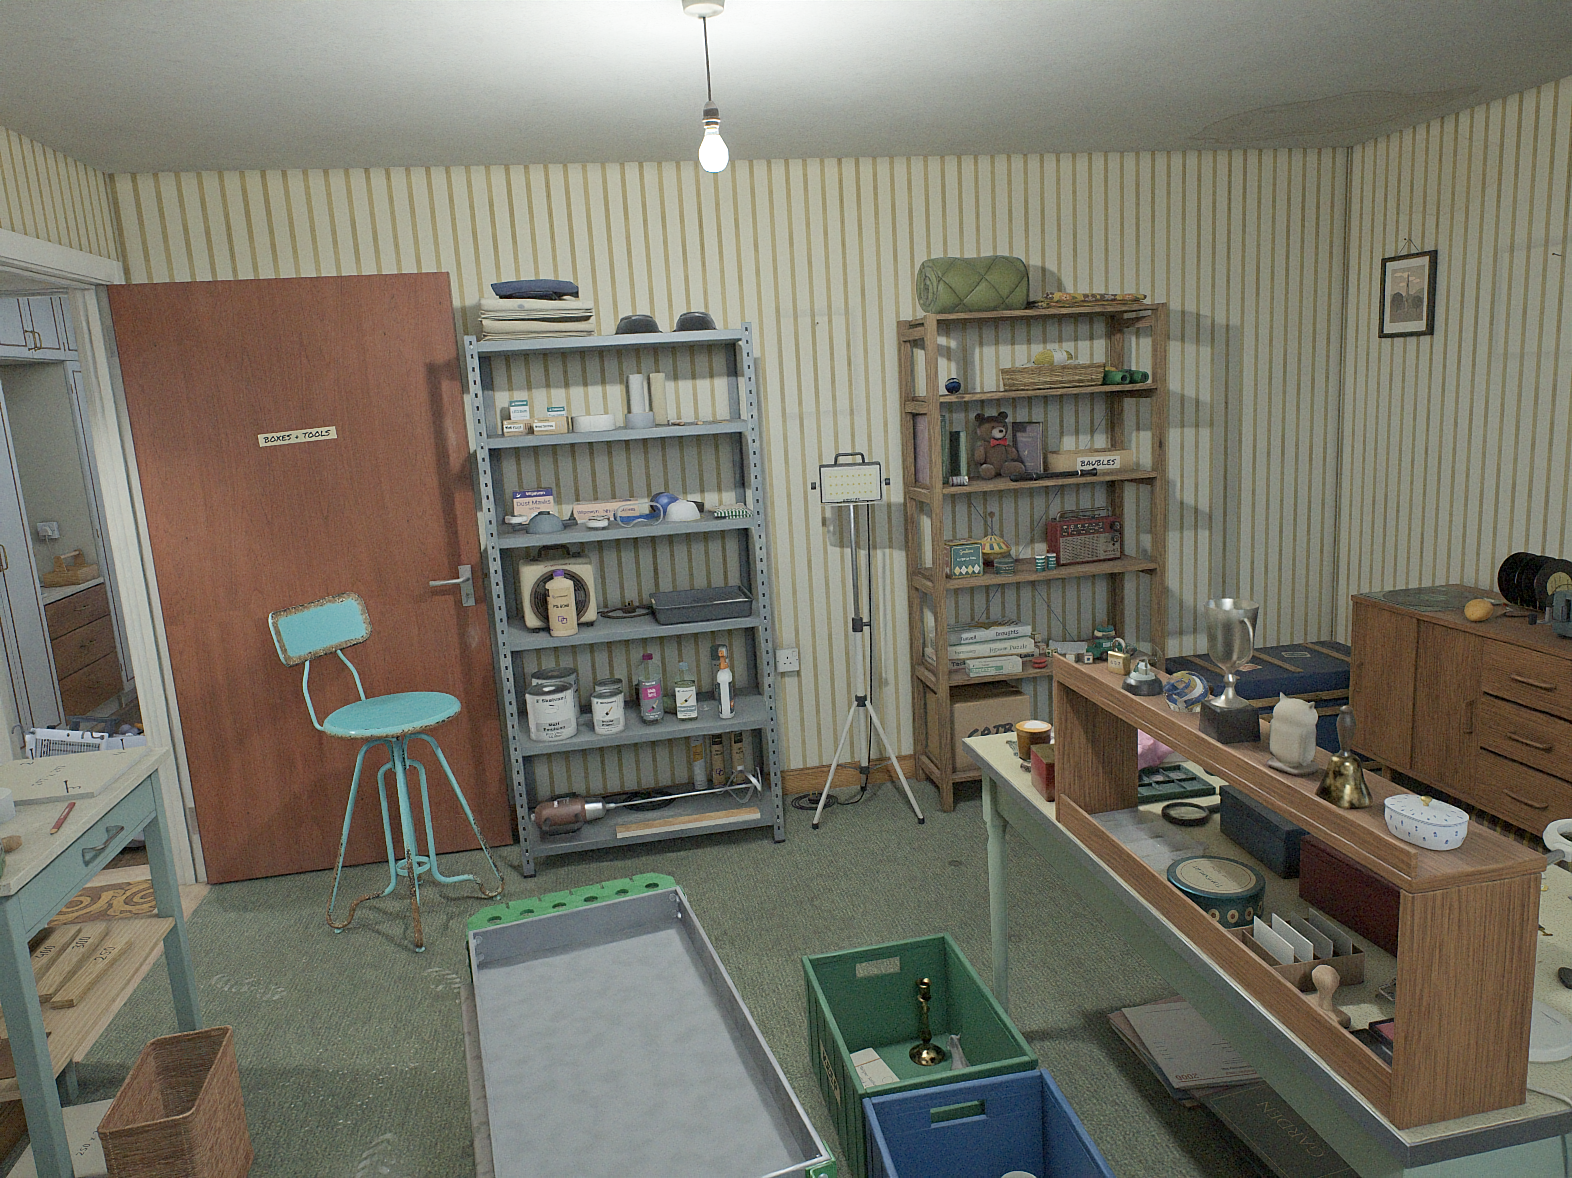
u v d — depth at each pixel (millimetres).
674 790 4021
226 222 3478
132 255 3442
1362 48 2821
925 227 3924
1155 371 3807
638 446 3854
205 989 3010
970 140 3664
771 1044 2606
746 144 3520
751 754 4132
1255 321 4241
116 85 2507
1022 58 2727
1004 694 4005
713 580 3989
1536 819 3089
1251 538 4398
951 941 2519
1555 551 3454
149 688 3561
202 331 3375
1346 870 1574
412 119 2963
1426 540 3987
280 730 3623
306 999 2928
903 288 3946
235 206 3476
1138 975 2806
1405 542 4092
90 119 2775
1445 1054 1162
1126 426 4209
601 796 3985
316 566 3558
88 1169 2277
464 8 2147
